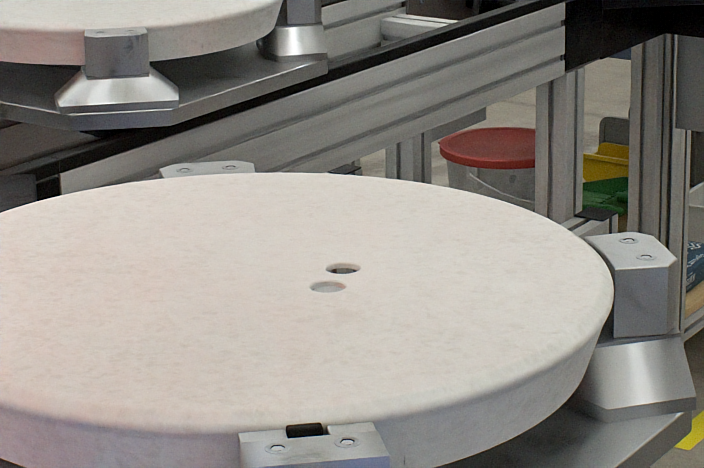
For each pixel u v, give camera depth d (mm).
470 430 732
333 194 971
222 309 803
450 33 2002
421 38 1956
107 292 825
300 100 1783
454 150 3410
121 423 694
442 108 2007
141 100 1553
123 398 706
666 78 2766
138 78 1548
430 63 1974
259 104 1729
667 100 2778
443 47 1993
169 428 691
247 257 872
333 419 696
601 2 2296
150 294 822
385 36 2310
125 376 728
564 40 2224
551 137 2277
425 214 935
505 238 896
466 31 2029
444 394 715
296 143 1785
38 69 1709
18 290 827
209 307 805
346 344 761
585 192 3854
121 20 1580
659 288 865
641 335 869
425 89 1972
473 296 816
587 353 794
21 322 787
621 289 863
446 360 743
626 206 3717
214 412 694
